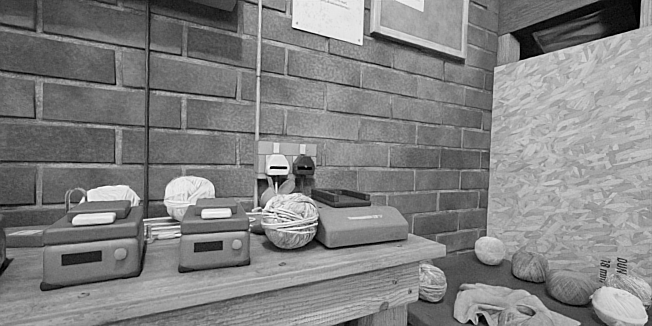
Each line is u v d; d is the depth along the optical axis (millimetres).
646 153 765
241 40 670
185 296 282
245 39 675
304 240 405
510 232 1070
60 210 528
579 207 889
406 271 444
